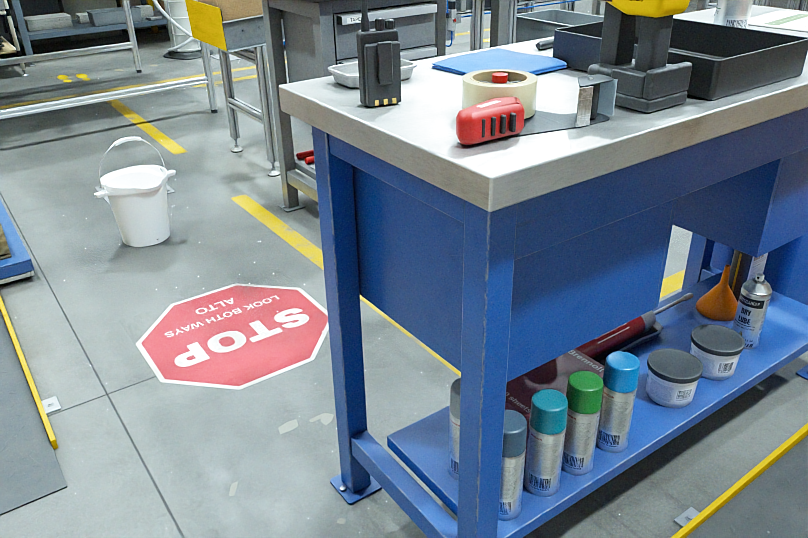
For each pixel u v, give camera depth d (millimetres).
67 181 3304
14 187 3249
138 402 1867
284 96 1176
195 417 1810
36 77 5176
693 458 1647
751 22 1584
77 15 5949
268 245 2671
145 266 2542
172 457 1684
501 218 890
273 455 1683
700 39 1300
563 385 1378
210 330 2164
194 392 1900
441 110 1031
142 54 5827
